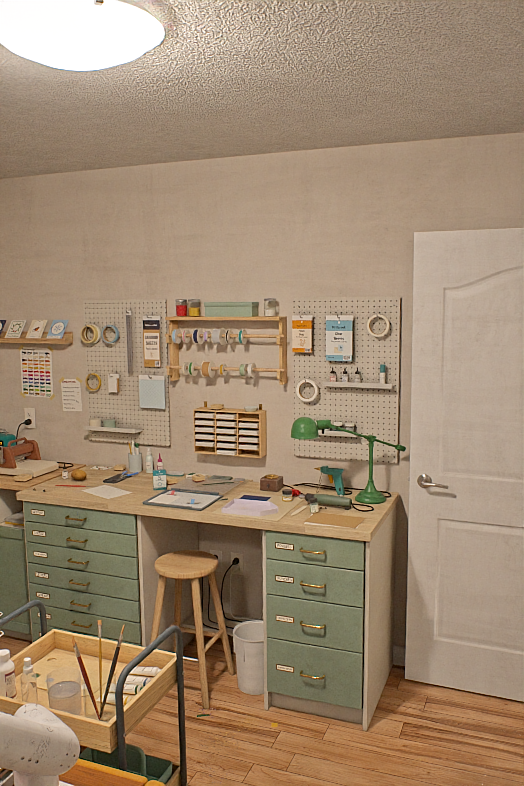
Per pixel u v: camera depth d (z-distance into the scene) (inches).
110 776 59.41
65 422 154.15
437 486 117.59
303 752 107.45
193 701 121.64
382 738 110.62
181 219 137.51
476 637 120.98
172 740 110.74
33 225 150.34
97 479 139.91
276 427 136.09
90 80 84.18
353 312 126.62
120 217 142.37
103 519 124.87
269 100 94.09
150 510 120.44
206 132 112.13
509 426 114.24
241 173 131.77
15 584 140.42
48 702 69.15
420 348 118.22
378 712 117.69
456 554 120.48
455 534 120.10
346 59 77.82
